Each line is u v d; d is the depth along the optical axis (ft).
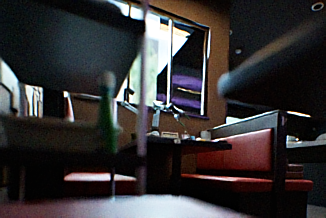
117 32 2.135
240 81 1.524
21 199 3.629
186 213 1.108
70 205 1.230
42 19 1.981
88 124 2.545
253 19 12.144
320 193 11.930
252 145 7.234
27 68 3.006
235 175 8.343
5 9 1.868
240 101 1.793
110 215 1.003
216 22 11.008
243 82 1.496
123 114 9.190
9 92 3.890
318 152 12.050
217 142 5.691
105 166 2.041
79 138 2.565
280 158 6.570
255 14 11.752
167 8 9.837
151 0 9.500
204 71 10.992
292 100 1.726
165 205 1.336
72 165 1.920
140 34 2.155
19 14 1.924
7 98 3.802
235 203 6.208
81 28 2.092
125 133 9.262
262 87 1.480
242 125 7.896
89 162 1.977
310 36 1.058
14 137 2.299
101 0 2.553
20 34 2.221
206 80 11.067
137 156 2.169
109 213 1.047
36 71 3.093
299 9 11.290
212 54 10.988
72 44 2.373
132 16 2.088
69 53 2.566
